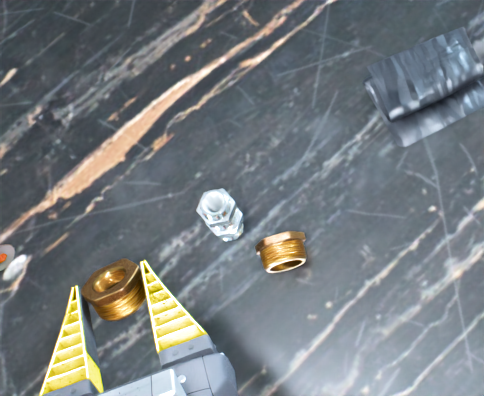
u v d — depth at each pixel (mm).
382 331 1022
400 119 1093
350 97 1107
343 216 1064
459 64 1088
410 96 1083
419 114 1094
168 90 1122
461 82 1087
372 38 1129
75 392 753
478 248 1045
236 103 1112
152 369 1022
